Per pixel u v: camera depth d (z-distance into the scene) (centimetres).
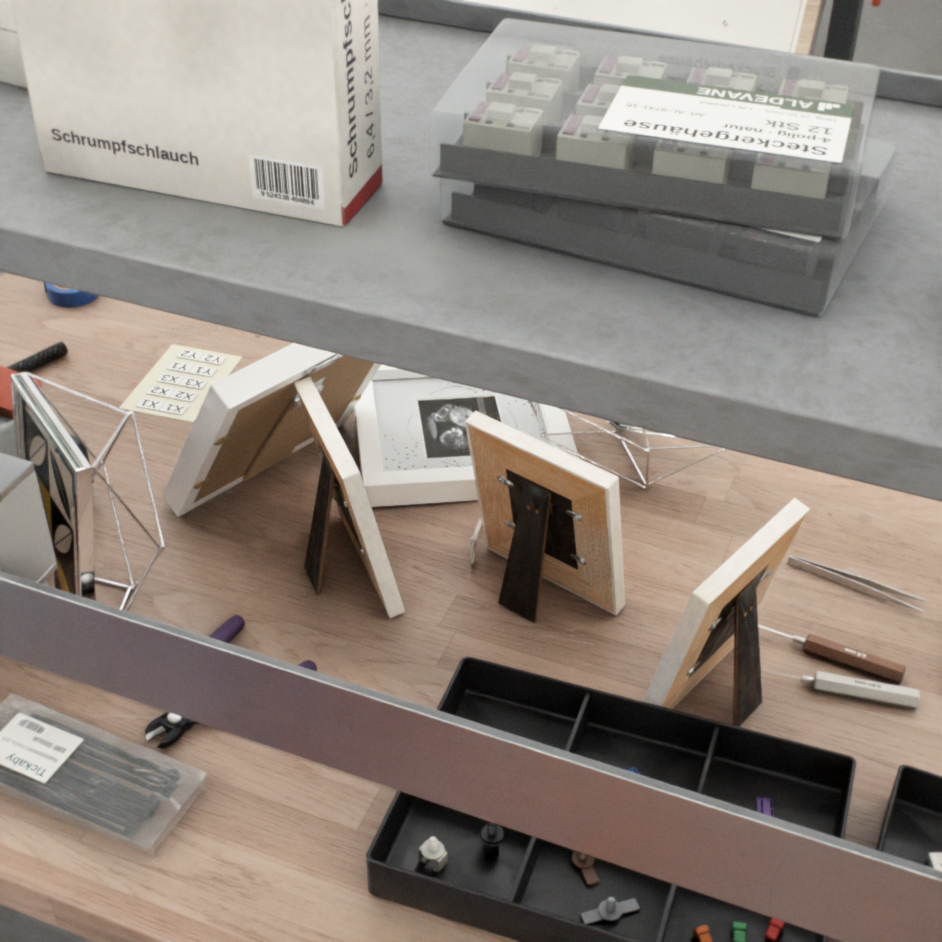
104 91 60.0
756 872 69.3
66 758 101.5
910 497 129.2
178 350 146.5
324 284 56.4
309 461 132.1
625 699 103.8
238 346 147.4
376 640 113.7
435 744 73.1
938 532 125.3
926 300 56.1
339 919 93.3
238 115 58.4
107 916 93.3
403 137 67.2
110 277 59.1
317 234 59.6
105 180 62.8
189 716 80.4
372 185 62.1
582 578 115.5
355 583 119.0
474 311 55.0
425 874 95.8
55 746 102.4
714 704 108.8
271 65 56.5
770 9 250.6
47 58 59.9
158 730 105.1
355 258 58.1
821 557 122.5
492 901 90.2
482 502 117.5
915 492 50.1
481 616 116.1
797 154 52.7
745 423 51.1
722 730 102.3
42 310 152.4
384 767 76.1
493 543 121.1
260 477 130.1
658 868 72.1
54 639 81.1
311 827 99.1
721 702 109.0
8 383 118.2
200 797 101.0
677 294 56.2
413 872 91.6
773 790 101.9
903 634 115.1
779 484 130.4
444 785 74.9
